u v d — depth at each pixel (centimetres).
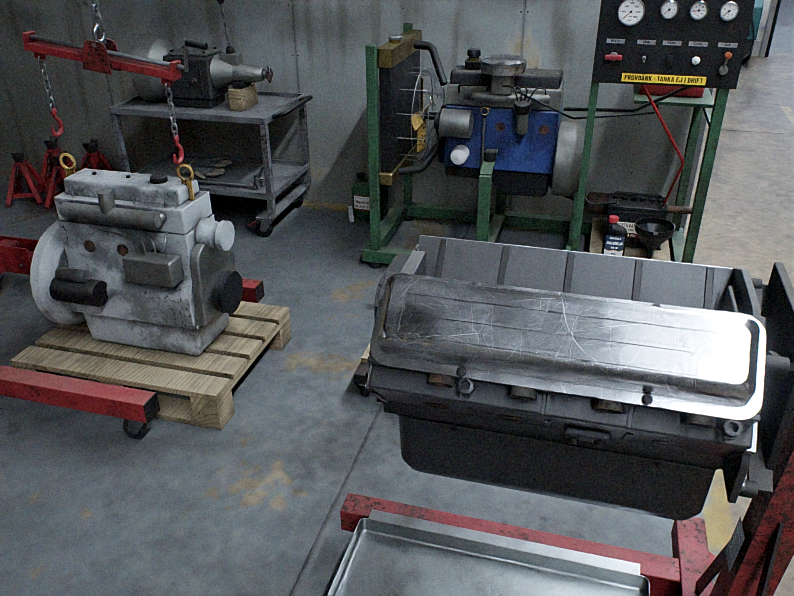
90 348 258.5
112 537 200.1
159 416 244.9
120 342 259.5
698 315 87.8
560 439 112.9
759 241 367.7
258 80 358.7
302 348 283.7
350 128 396.1
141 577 188.1
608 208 333.4
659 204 328.6
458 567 174.1
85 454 230.3
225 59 357.5
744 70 729.4
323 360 276.2
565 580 170.5
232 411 246.2
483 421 115.2
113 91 426.2
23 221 399.9
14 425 243.4
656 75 270.6
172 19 394.7
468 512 207.0
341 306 312.8
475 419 115.5
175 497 213.3
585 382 92.5
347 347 284.0
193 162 405.4
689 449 104.3
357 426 241.3
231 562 192.1
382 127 317.9
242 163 409.5
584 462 115.6
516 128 310.5
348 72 381.6
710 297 117.0
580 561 170.0
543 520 204.1
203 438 236.6
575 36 342.8
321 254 359.0
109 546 197.3
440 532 178.2
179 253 235.6
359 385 252.4
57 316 254.8
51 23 416.3
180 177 232.4
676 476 112.0
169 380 240.8
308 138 405.9
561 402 97.0
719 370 85.3
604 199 351.3
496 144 322.8
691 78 267.8
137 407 225.6
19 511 208.9
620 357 88.0
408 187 386.8
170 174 394.1
